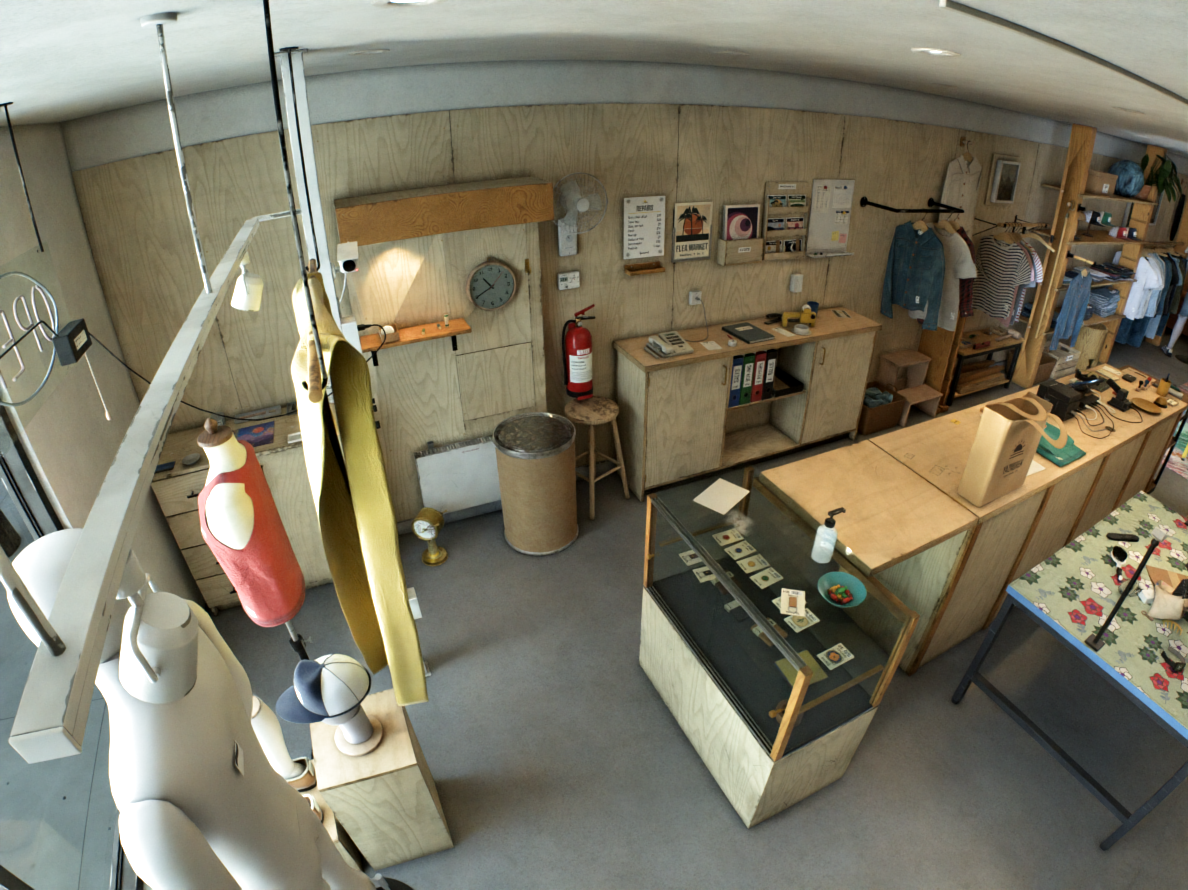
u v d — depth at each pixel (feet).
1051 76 4.556
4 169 4.817
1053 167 14.751
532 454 9.855
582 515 11.971
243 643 8.969
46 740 0.776
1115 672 5.454
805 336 12.017
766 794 6.181
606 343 11.703
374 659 5.404
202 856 2.161
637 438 11.808
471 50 6.412
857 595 5.675
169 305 8.110
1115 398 9.221
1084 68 3.592
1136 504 7.993
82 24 1.933
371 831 5.652
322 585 10.211
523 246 9.781
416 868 6.156
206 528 4.908
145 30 2.407
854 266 13.336
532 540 10.820
